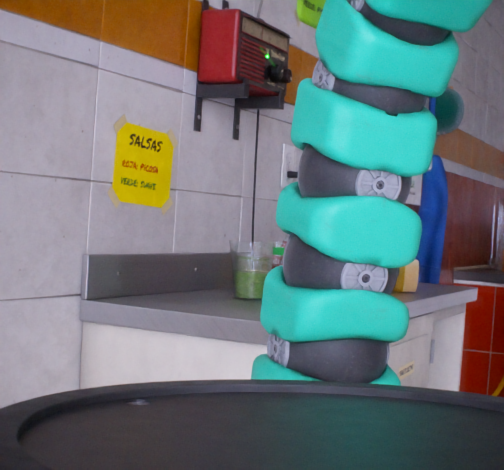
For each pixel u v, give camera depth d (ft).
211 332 5.063
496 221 16.778
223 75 6.330
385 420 0.725
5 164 4.782
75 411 0.712
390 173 2.328
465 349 13.813
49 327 5.206
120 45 5.664
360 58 2.200
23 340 5.001
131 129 5.830
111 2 5.540
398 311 2.390
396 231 2.345
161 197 6.211
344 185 2.313
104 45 5.510
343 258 2.317
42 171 5.066
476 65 14.588
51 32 5.044
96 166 5.527
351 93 2.291
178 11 6.258
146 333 5.282
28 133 4.935
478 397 0.800
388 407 0.783
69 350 5.389
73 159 5.316
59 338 5.296
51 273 5.198
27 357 5.039
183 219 6.508
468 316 13.795
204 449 0.606
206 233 6.825
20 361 4.985
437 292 7.951
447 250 13.487
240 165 7.255
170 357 5.211
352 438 0.656
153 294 6.097
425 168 2.350
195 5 6.460
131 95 5.816
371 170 2.303
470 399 0.796
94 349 5.437
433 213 11.501
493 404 0.779
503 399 0.791
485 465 0.579
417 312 7.017
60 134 5.190
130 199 5.872
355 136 2.260
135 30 5.801
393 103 2.296
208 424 0.688
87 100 5.400
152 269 6.076
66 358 5.366
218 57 6.348
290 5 7.924
